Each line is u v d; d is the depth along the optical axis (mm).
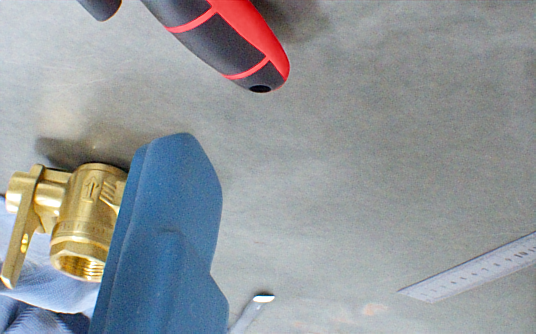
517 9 229
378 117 299
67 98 331
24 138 374
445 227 376
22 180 376
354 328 556
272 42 247
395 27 249
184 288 122
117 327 117
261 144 336
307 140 325
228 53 241
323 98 294
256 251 451
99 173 373
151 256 125
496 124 287
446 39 249
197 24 232
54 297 553
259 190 377
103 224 361
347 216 385
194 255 129
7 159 401
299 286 493
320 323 560
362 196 362
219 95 306
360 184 352
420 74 269
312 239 420
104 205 366
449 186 338
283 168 352
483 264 407
